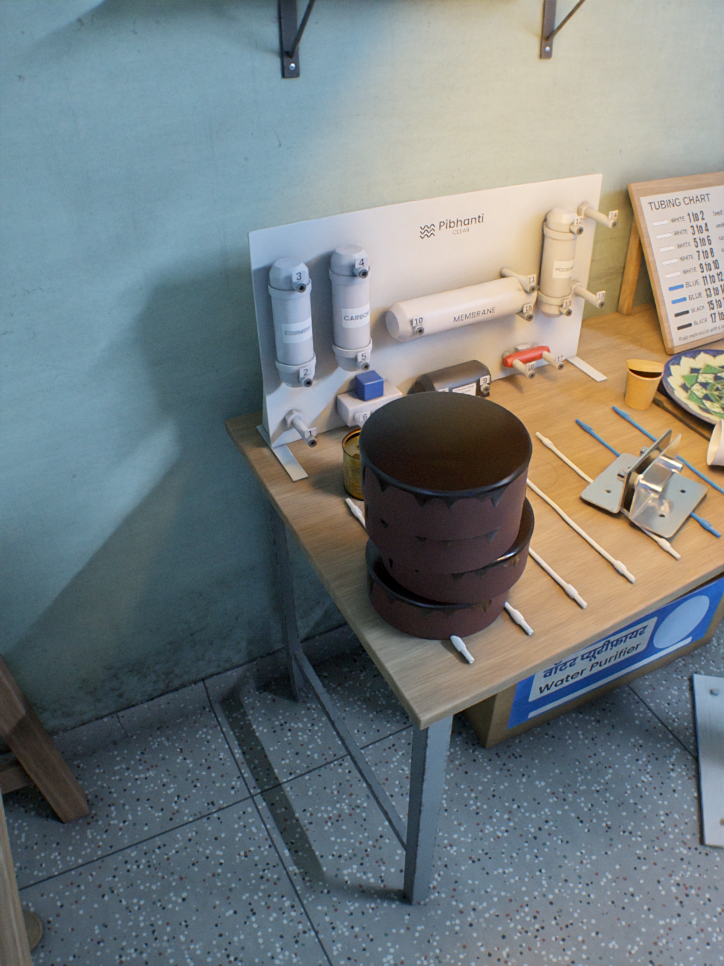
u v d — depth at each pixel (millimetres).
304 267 948
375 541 812
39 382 1050
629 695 1657
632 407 1238
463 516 718
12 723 1183
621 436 1174
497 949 1221
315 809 1456
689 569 937
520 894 1302
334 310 1024
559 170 1281
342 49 979
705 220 1399
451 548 758
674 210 1363
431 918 1272
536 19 1083
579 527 1007
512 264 1172
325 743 1583
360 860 1367
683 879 1302
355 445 1056
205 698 1638
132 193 962
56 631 1332
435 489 702
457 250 1105
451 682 812
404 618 852
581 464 1118
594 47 1161
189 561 1395
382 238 1032
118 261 1008
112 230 979
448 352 1215
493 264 1153
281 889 1320
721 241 1419
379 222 1015
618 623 878
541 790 1477
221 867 1354
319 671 1740
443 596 819
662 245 1353
